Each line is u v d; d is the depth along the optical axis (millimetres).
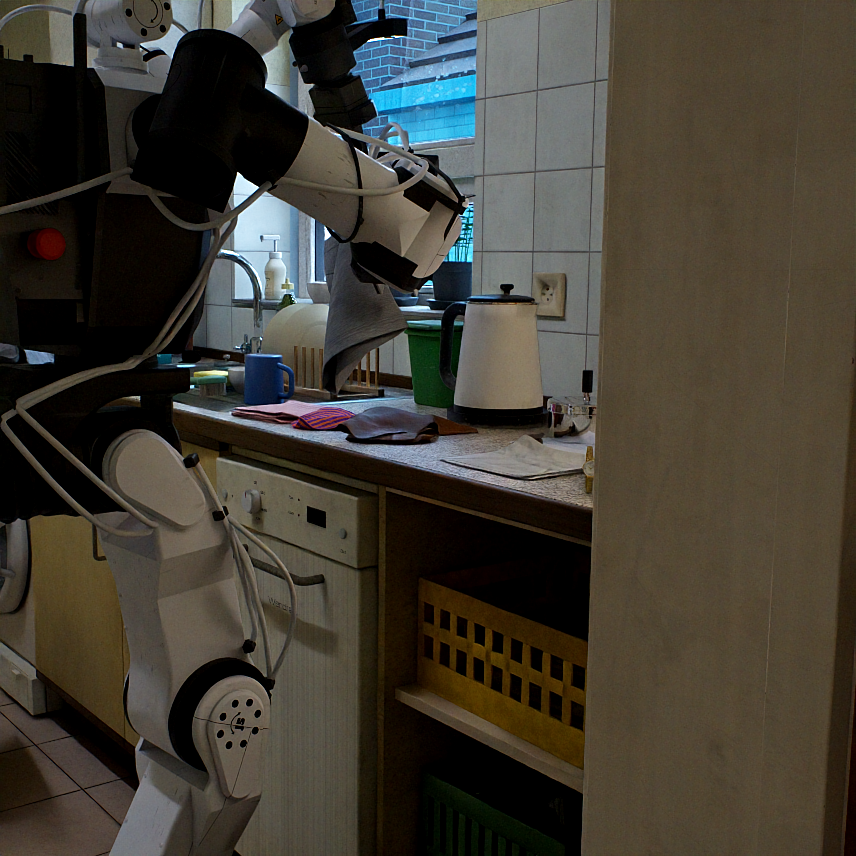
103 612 2569
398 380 2592
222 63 1144
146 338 1302
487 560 1859
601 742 468
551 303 2198
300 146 1180
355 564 1738
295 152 1178
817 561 369
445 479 1538
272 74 3166
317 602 1839
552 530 1385
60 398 1268
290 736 1939
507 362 1974
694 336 416
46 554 2828
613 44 435
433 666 1744
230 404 2290
